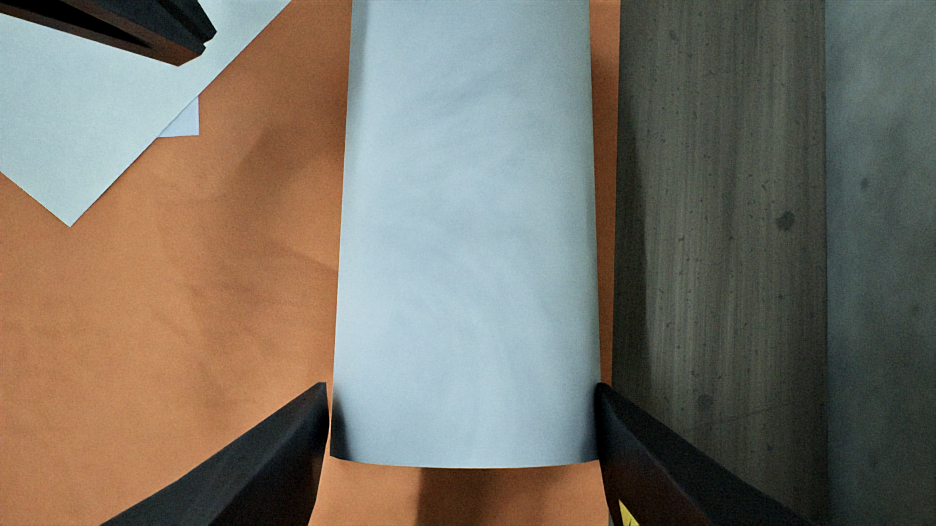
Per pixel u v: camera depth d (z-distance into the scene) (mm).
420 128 119
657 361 169
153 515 79
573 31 132
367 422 112
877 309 166
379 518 155
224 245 165
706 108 185
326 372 161
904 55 168
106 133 167
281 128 173
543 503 159
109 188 166
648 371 168
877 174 173
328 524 154
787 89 189
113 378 156
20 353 156
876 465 160
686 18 190
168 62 101
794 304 175
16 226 162
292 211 168
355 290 121
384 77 125
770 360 172
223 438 156
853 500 166
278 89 175
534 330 113
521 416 108
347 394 118
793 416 169
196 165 169
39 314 158
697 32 190
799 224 180
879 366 163
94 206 164
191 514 79
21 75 168
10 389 154
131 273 162
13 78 168
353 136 131
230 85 174
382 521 155
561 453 111
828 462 178
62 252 161
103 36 94
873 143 176
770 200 181
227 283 163
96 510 150
